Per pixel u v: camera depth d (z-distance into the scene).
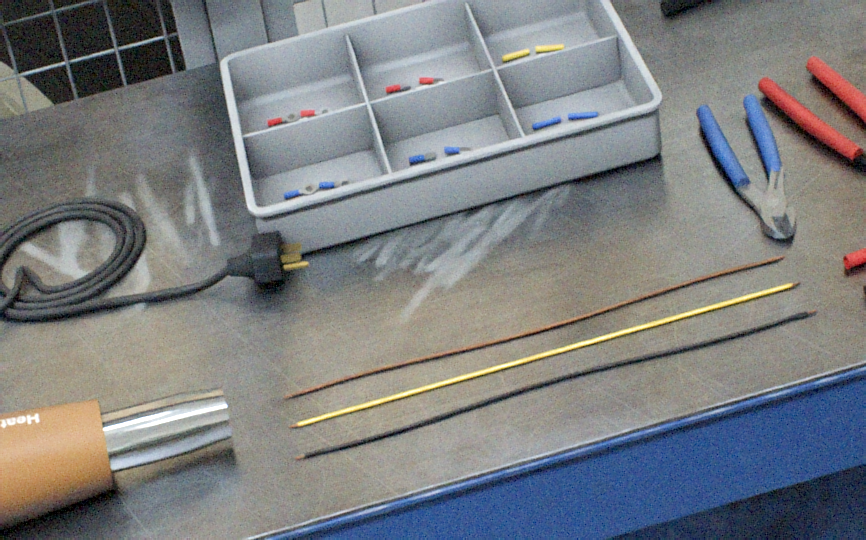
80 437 1.330
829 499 1.505
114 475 1.382
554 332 1.425
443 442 1.349
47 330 1.537
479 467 1.322
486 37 1.771
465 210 1.569
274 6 1.859
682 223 1.504
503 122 1.650
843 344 1.359
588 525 1.365
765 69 1.660
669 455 1.349
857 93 1.579
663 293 1.439
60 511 1.361
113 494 1.365
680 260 1.467
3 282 1.591
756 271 1.441
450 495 1.326
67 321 1.542
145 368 1.475
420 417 1.374
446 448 1.344
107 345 1.507
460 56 1.759
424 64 1.759
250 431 1.394
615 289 1.453
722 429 1.347
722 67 1.674
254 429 1.395
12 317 1.553
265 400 1.420
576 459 1.334
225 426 1.362
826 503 1.506
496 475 1.321
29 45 2.195
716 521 1.492
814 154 1.547
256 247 1.515
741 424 1.349
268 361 1.456
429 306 1.476
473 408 1.372
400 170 1.627
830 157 1.540
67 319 1.544
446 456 1.337
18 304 1.559
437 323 1.457
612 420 1.337
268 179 1.651
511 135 1.616
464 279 1.495
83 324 1.535
